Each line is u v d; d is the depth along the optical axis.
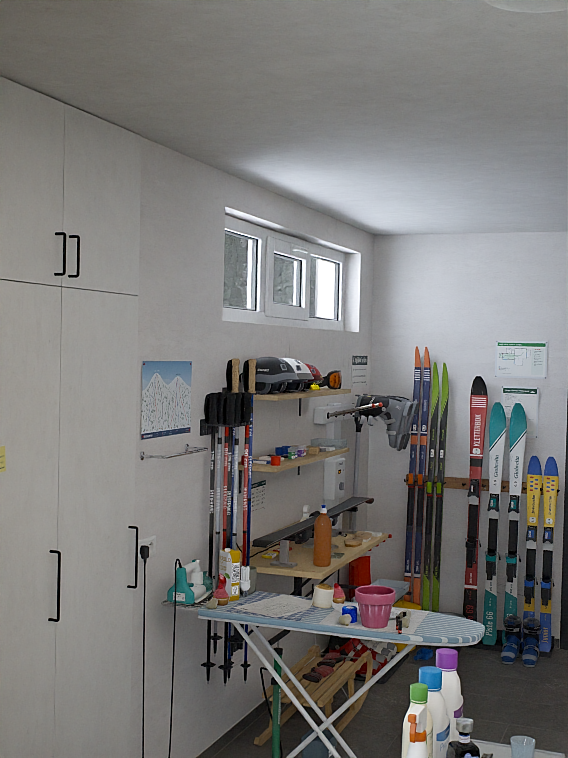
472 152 3.903
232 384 4.511
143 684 3.856
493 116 3.308
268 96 3.117
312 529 4.804
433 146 3.808
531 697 5.418
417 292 6.624
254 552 4.816
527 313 6.377
